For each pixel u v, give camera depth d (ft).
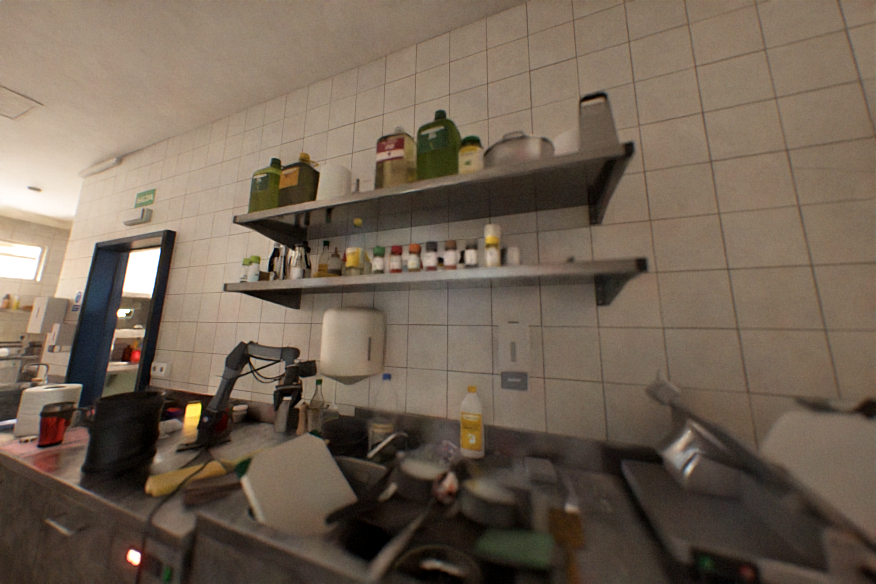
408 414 4.165
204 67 5.897
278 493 2.687
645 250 3.455
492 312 4.005
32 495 3.360
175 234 7.219
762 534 1.924
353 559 1.947
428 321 4.333
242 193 6.507
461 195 3.554
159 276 6.876
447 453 3.460
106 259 8.450
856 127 2.951
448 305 4.258
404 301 4.540
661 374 2.800
